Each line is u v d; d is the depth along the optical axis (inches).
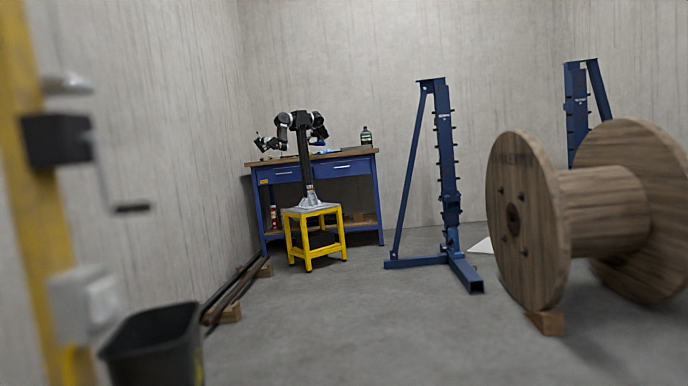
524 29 146.09
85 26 64.39
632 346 58.13
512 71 148.12
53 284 32.10
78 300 32.41
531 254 67.73
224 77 128.27
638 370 52.44
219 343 74.11
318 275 108.81
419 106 100.50
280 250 143.26
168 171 86.18
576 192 66.73
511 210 74.59
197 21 110.86
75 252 57.23
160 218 80.97
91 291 32.72
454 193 97.63
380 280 99.10
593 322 66.40
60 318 32.43
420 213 156.56
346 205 157.88
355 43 150.14
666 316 65.69
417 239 136.90
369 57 150.47
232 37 141.01
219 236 110.56
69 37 60.52
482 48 147.74
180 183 91.06
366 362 61.85
